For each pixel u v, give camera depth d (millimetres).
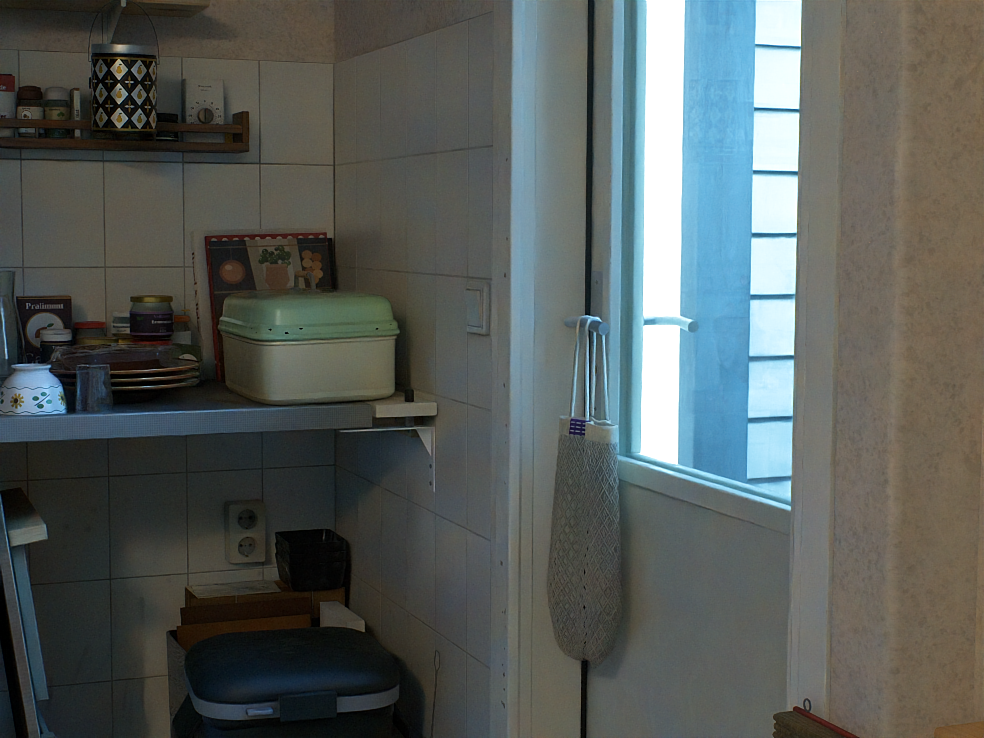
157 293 3128
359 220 3087
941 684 1567
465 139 2549
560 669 2487
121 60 2818
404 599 2899
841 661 1615
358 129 3076
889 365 1526
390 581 2972
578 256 2439
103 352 2712
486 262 2480
